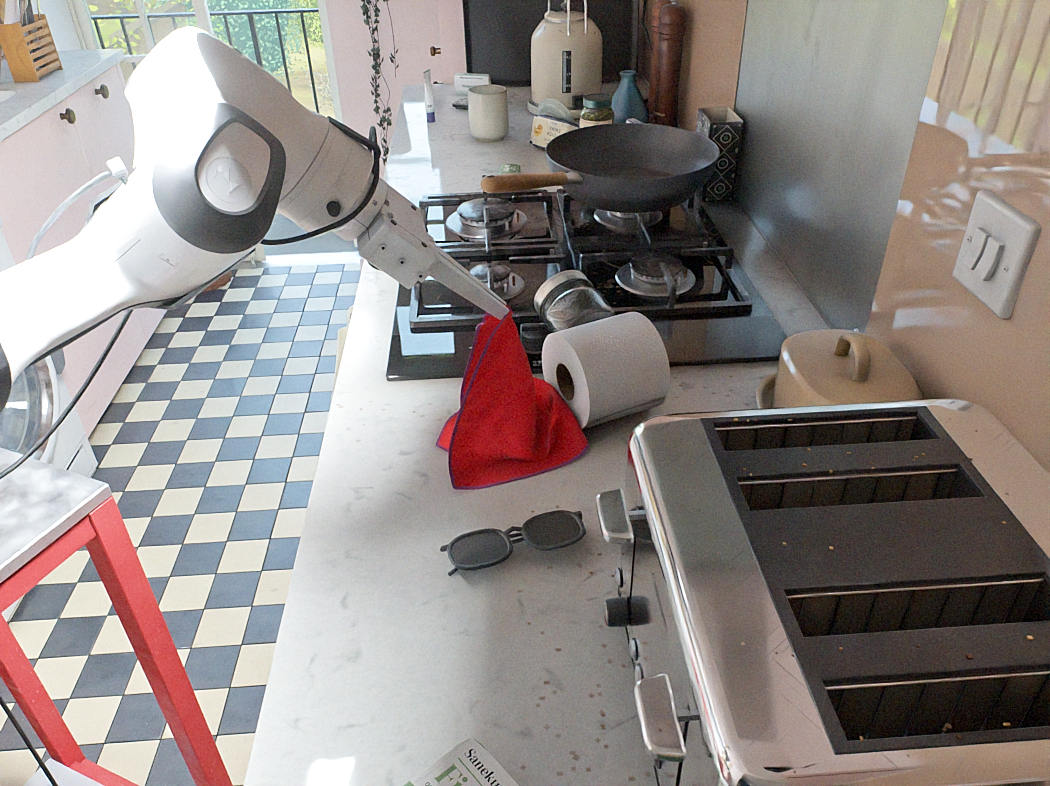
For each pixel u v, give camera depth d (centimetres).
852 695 41.9
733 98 142.1
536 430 88.8
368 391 97.3
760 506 55.7
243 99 61.0
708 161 134.0
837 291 104.9
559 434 87.3
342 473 84.9
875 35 91.4
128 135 267.2
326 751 59.2
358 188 67.0
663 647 50.1
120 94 262.9
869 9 92.4
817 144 108.6
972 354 75.8
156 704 165.8
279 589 190.4
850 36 97.4
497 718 61.1
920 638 42.9
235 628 181.3
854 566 47.1
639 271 115.4
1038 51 64.7
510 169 154.1
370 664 65.3
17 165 202.2
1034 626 43.4
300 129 64.3
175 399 256.1
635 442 58.2
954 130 76.7
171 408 251.9
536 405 91.6
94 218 64.7
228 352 278.7
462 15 207.3
